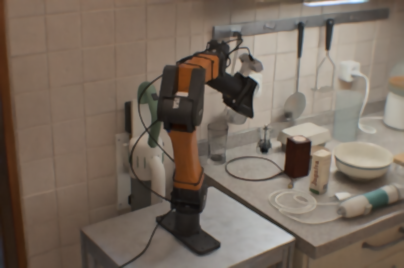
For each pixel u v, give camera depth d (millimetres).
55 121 1683
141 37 1749
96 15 1647
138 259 1434
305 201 1728
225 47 1623
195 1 1814
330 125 2294
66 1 1585
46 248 1802
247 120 2089
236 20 1921
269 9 1983
